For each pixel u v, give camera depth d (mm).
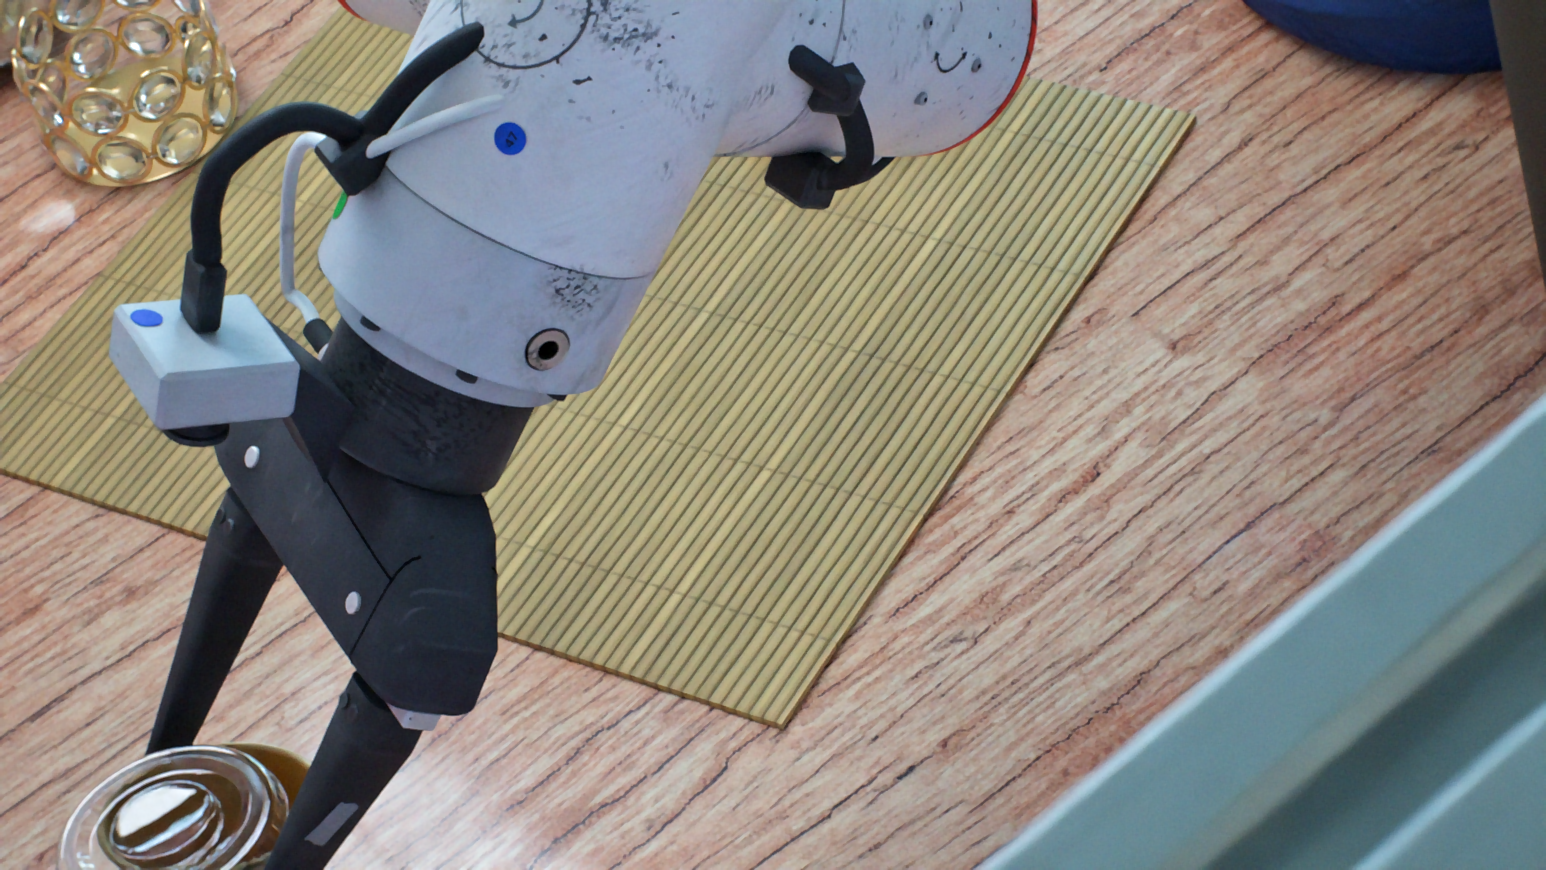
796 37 922
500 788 1244
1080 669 1235
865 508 1300
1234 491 1278
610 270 916
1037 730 1220
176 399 902
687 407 1350
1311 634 171
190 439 924
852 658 1256
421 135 901
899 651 1255
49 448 1396
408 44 1527
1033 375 1334
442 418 934
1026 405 1325
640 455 1338
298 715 1283
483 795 1243
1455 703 172
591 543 1311
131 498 1369
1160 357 1329
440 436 936
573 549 1311
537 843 1225
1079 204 1388
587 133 893
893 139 1002
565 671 1275
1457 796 163
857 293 1376
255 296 1435
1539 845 161
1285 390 1307
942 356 1345
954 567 1277
